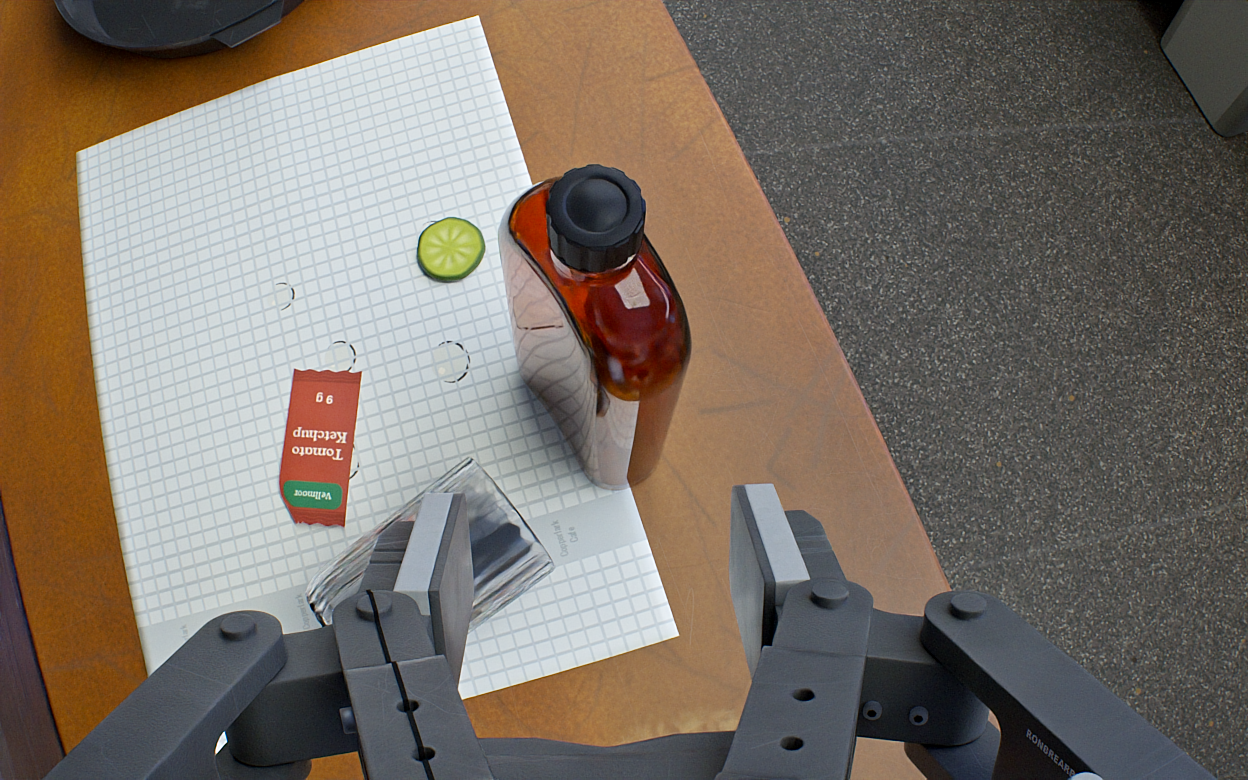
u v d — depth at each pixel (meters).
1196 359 1.467
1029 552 1.379
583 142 0.581
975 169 1.566
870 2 1.667
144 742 0.107
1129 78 1.629
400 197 0.571
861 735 0.138
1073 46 1.647
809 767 0.098
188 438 0.528
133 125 0.591
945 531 1.391
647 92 0.591
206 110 0.592
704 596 0.503
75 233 0.568
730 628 0.498
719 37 1.641
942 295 1.499
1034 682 0.117
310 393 0.534
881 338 1.478
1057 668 0.119
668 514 0.516
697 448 0.526
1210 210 1.549
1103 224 1.538
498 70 0.597
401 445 0.527
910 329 1.483
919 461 1.422
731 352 0.542
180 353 0.543
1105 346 1.474
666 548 0.511
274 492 0.519
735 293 0.552
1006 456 1.423
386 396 0.535
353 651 0.128
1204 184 1.565
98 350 0.544
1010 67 1.629
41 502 0.516
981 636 0.128
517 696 0.488
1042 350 1.472
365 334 0.546
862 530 0.513
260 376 0.539
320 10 0.614
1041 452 1.424
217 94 0.596
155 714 0.112
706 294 0.552
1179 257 1.521
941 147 1.578
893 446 1.429
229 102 0.593
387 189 0.572
